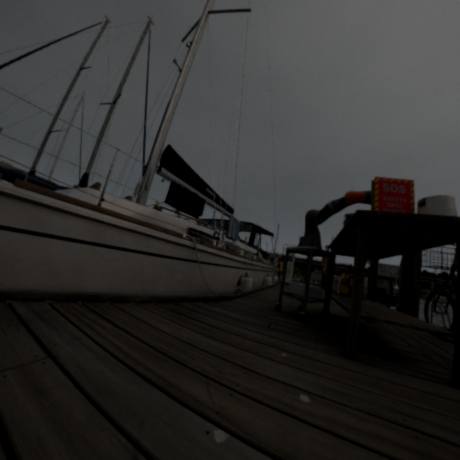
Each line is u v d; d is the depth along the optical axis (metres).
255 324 1.241
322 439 0.382
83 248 1.230
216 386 0.526
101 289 1.348
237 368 0.649
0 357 0.418
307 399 0.522
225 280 2.696
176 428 0.358
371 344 1.118
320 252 1.596
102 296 1.034
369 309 1.198
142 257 1.583
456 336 0.729
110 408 0.369
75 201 1.177
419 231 0.862
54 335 0.583
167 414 0.390
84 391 0.398
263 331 1.114
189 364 0.617
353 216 1.050
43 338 0.549
